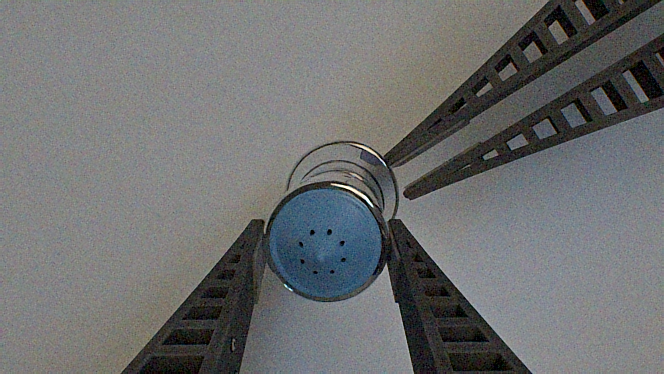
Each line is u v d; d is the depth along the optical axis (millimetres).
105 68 308
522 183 302
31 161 299
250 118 305
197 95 307
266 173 300
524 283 293
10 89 305
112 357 283
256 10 315
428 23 316
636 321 291
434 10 318
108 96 305
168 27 313
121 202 296
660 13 320
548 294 293
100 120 303
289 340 286
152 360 98
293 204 147
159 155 301
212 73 309
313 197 146
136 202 296
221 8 315
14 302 286
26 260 290
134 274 290
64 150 300
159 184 298
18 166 298
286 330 287
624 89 138
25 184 297
